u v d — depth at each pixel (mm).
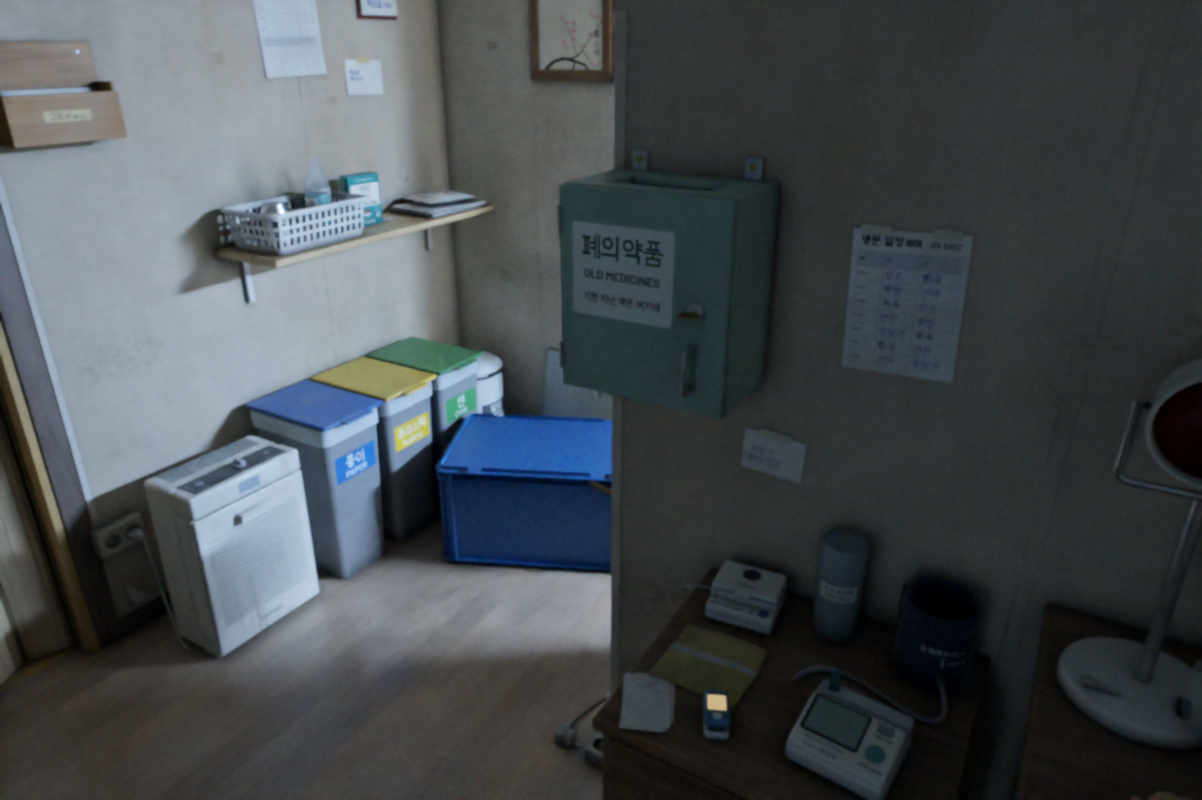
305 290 2486
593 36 2452
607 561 2453
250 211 2227
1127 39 892
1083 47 914
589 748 1796
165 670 2077
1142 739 910
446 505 2439
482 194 2883
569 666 2088
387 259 2755
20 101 1669
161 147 2017
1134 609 1093
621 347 1166
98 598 2106
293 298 2453
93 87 1838
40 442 1906
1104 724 932
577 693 2002
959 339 1089
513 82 2663
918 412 1151
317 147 2417
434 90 2784
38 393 1880
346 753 1834
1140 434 1018
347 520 2364
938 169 1032
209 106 2103
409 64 2662
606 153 2579
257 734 1884
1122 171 935
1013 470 1112
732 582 1302
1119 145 928
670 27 1145
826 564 1209
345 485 2324
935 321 1095
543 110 2642
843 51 1042
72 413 1962
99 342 1983
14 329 1810
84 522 2034
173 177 2059
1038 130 963
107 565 2117
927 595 1198
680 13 1131
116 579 2147
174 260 2106
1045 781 867
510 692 2005
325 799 1722
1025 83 954
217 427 2317
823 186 1112
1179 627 1072
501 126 2745
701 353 1103
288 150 2333
